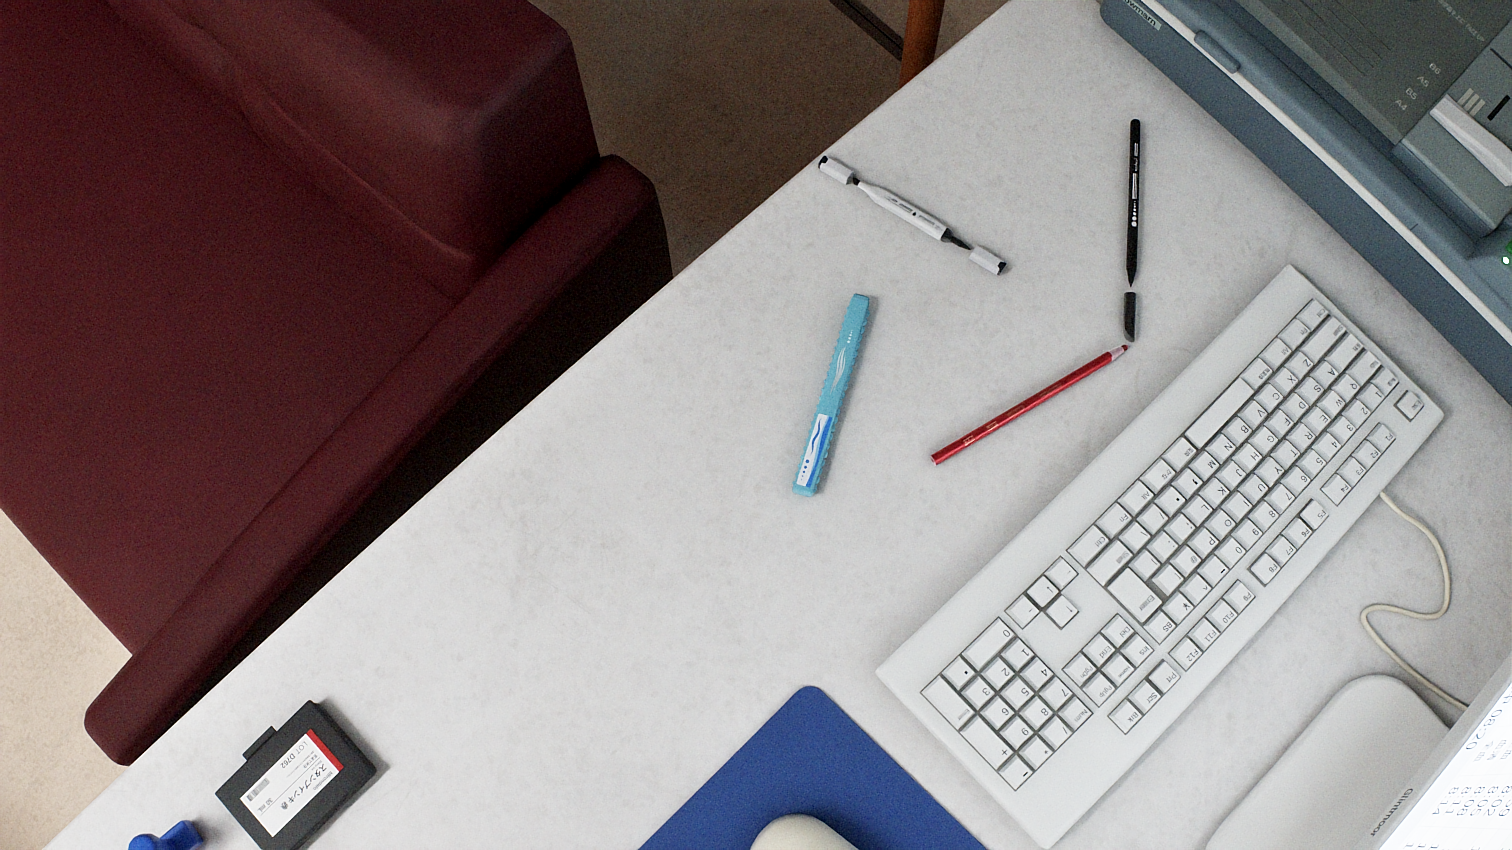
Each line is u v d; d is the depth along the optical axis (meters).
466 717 0.818
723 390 0.874
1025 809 0.782
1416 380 0.877
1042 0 0.957
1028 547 0.830
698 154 1.715
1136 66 0.942
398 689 0.822
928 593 0.839
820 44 1.760
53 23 1.225
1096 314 0.889
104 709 0.858
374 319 1.137
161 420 1.120
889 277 0.896
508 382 0.984
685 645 0.830
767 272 0.897
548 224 0.952
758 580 0.841
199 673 0.872
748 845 0.795
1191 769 0.808
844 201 0.911
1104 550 0.827
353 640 0.830
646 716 0.818
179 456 1.113
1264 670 0.824
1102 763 0.788
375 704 0.819
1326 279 0.897
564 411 0.871
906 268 0.898
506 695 0.822
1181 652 0.800
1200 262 0.900
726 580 0.841
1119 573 0.822
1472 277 0.807
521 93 0.823
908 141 0.924
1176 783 0.806
